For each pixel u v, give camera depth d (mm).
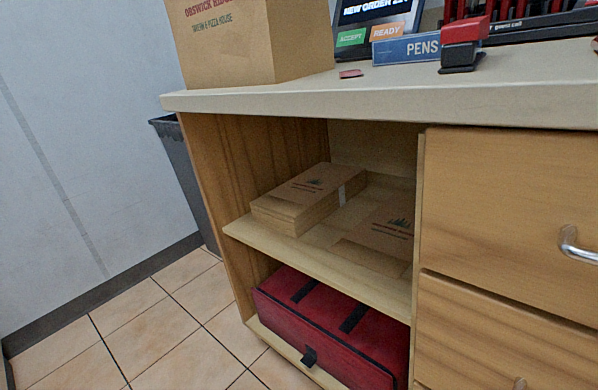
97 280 1428
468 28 312
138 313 1368
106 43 1256
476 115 277
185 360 1114
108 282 1461
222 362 1084
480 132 290
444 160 322
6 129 1095
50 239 1261
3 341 1217
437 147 322
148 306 1400
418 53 484
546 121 245
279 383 985
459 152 308
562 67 273
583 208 259
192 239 1748
